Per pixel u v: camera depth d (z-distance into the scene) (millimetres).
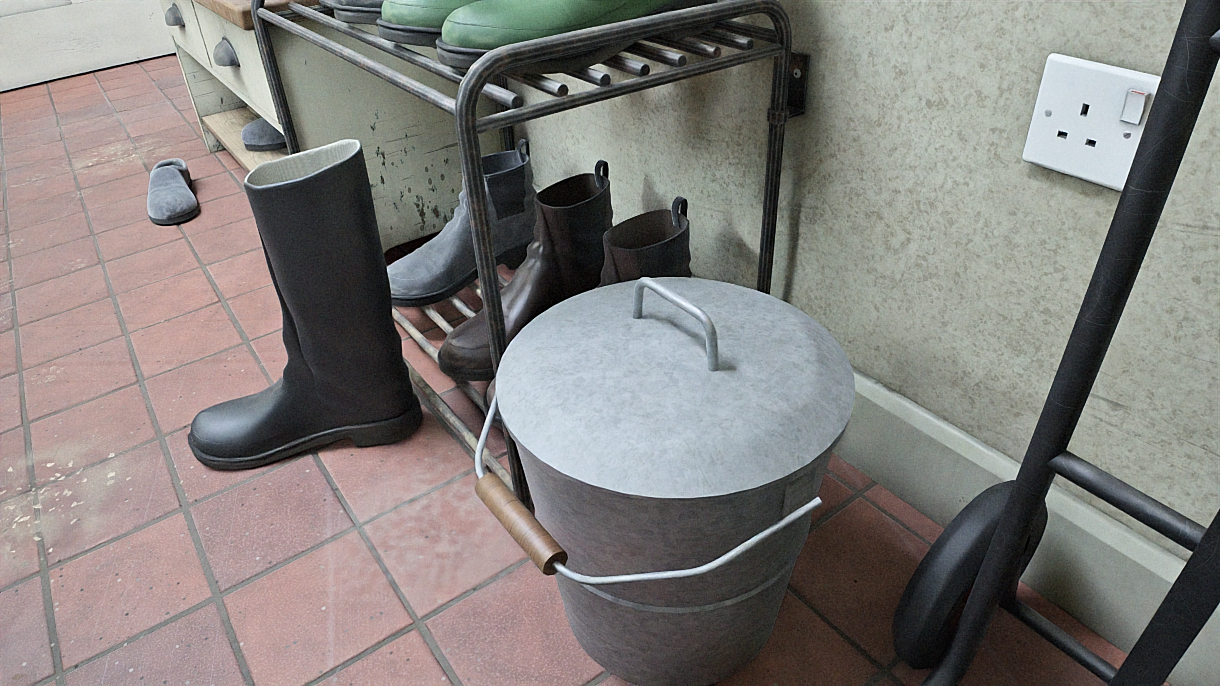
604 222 1001
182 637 732
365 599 765
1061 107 559
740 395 531
